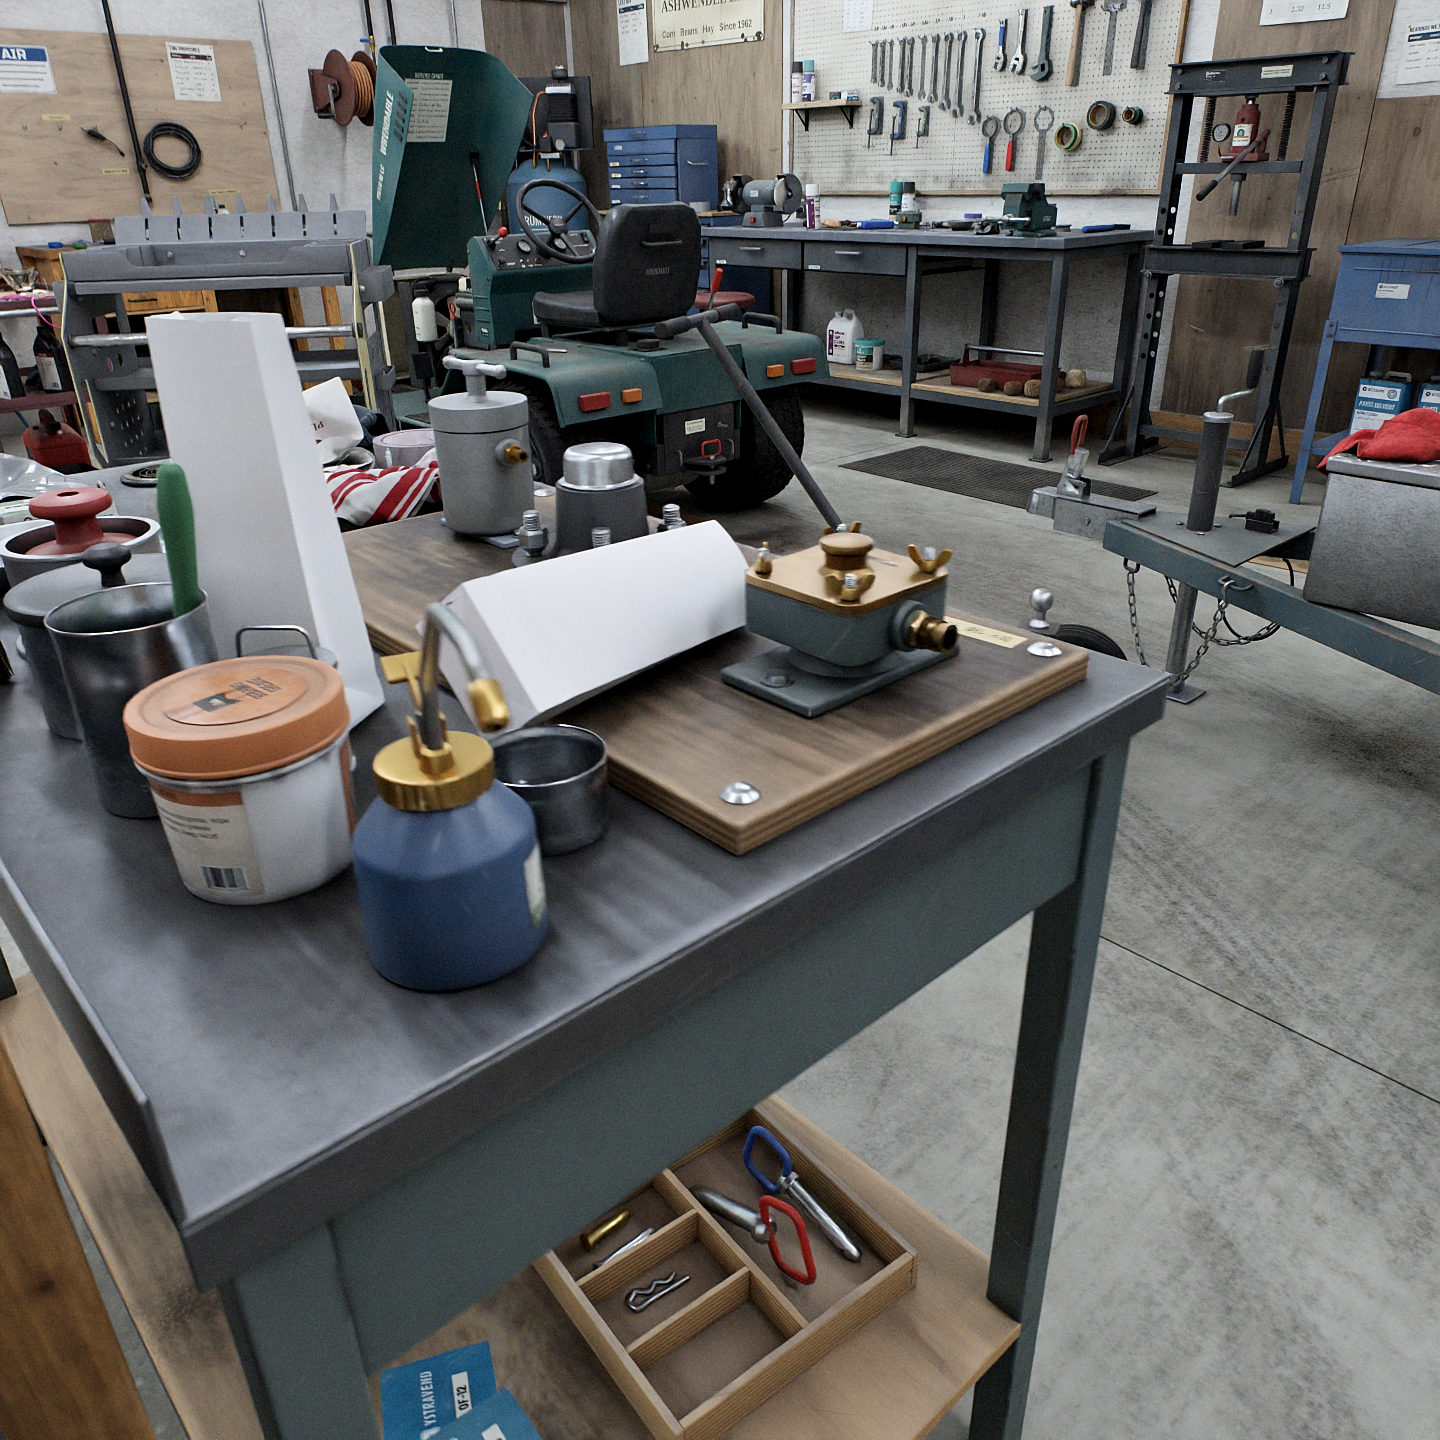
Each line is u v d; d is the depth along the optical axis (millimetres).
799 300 6549
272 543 642
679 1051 555
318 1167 404
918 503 4362
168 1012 470
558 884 548
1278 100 4405
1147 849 2137
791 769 609
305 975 490
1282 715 2639
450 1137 443
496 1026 458
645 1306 1020
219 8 5965
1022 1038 894
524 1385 966
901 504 4354
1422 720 2601
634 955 497
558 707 673
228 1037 455
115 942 514
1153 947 1871
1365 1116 1532
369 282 2774
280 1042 452
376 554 972
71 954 506
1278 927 1912
